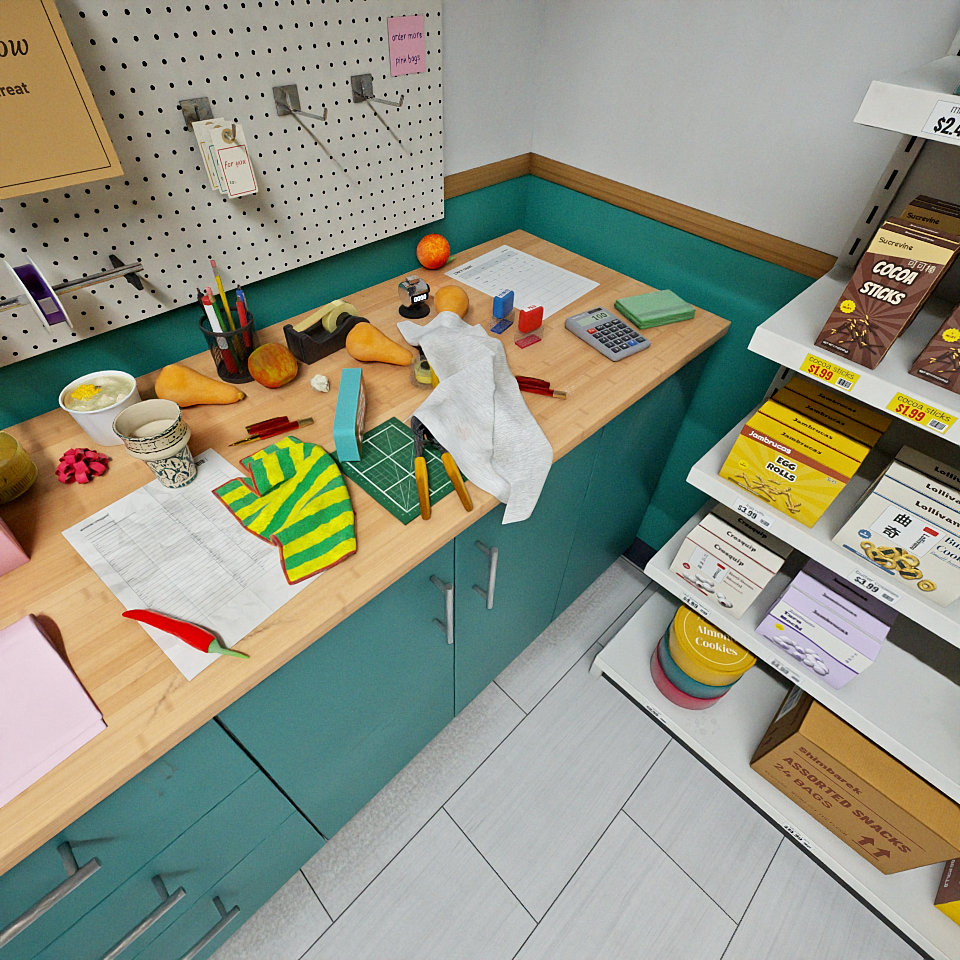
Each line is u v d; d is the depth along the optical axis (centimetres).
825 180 91.6
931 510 74.6
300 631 60.7
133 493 73.4
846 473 79.0
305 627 61.1
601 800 130.2
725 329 110.9
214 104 76.0
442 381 87.0
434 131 103.4
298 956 108.9
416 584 77.4
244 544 68.4
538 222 138.6
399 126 97.7
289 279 103.1
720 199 104.9
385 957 109.3
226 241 87.2
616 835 125.4
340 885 117.0
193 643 57.5
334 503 69.8
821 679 101.1
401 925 112.8
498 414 84.2
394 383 92.5
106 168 62.1
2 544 62.1
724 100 96.3
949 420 64.1
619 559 178.8
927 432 94.2
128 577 64.5
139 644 58.9
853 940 114.2
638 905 116.7
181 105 73.2
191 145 76.7
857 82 82.7
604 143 115.9
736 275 109.9
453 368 89.7
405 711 103.7
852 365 69.7
